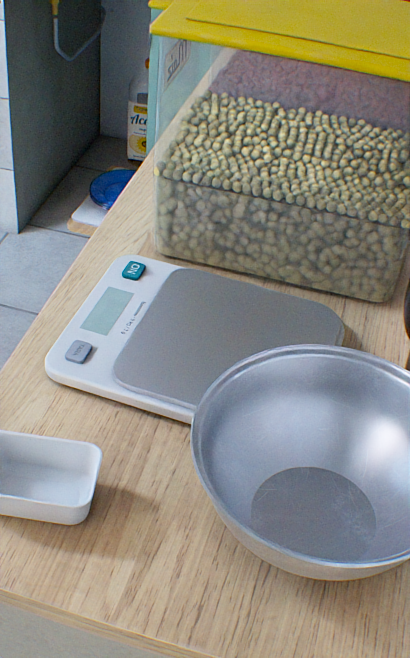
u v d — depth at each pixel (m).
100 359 0.649
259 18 0.643
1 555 0.530
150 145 1.925
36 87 2.067
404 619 0.515
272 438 0.591
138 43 2.390
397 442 0.577
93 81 2.448
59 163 2.357
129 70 2.456
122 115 2.564
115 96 2.527
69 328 0.673
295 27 0.634
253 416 0.583
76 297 0.727
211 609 0.513
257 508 0.569
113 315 0.688
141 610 0.509
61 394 0.641
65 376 0.635
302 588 0.529
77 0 2.164
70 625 0.517
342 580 0.486
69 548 0.539
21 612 0.548
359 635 0.505
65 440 0.563
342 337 0.690
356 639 0.503
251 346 0.665
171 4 0.661
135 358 0.646
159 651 0.505
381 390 0.580
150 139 1.915
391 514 0.559
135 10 2.323
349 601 0.524
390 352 0.703
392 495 0.567
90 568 0.529
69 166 2.440
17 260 2.120
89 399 0.639
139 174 0.883
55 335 0.689
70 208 2.309
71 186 2.392
